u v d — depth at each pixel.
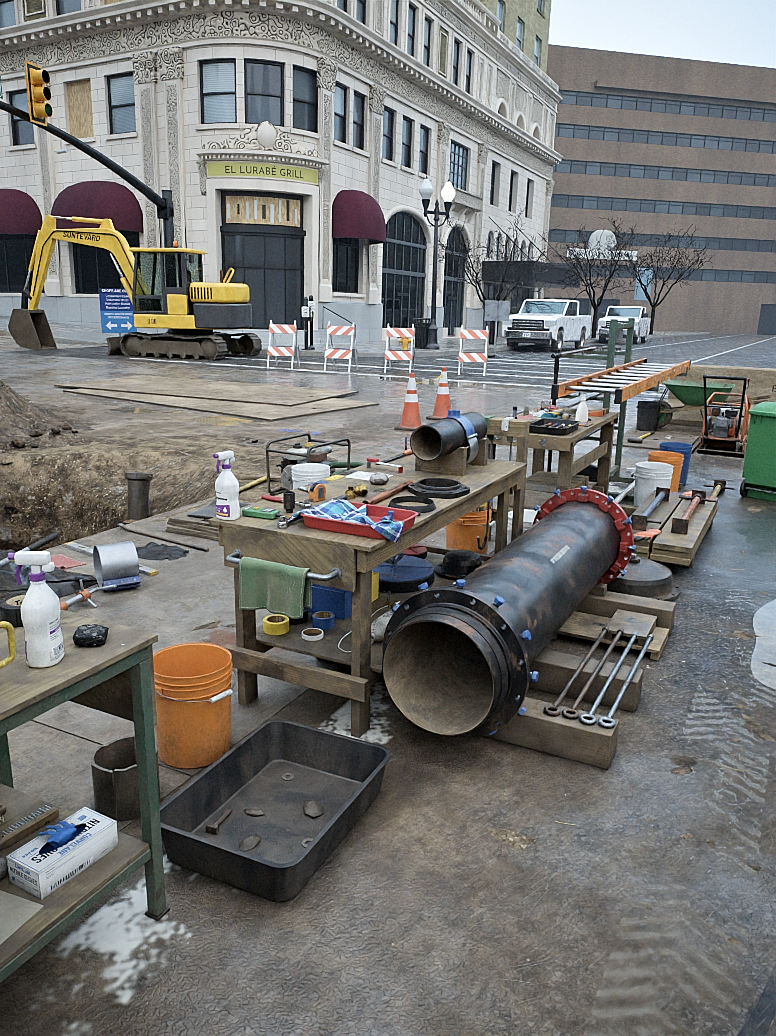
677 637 4.145
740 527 6.202
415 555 4.384
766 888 2.379
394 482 3.839
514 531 4.556
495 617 2.845
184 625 4.168
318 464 6.383
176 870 2.403
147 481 7.513
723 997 2.002
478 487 3.773
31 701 1.712
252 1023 1.905
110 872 2.041
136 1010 1.933
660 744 3.141
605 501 4.443
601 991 2.012
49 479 8.191
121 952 2.100
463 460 3.981
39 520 8.090
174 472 8.153
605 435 6.366
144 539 5.596
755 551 5.608
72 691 1.829
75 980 2.013
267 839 2.540
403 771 2.927
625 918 2.251
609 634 3.953
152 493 7.923
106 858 2.091
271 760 2.958
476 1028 1.904
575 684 3.464
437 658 3.304
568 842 2.563
